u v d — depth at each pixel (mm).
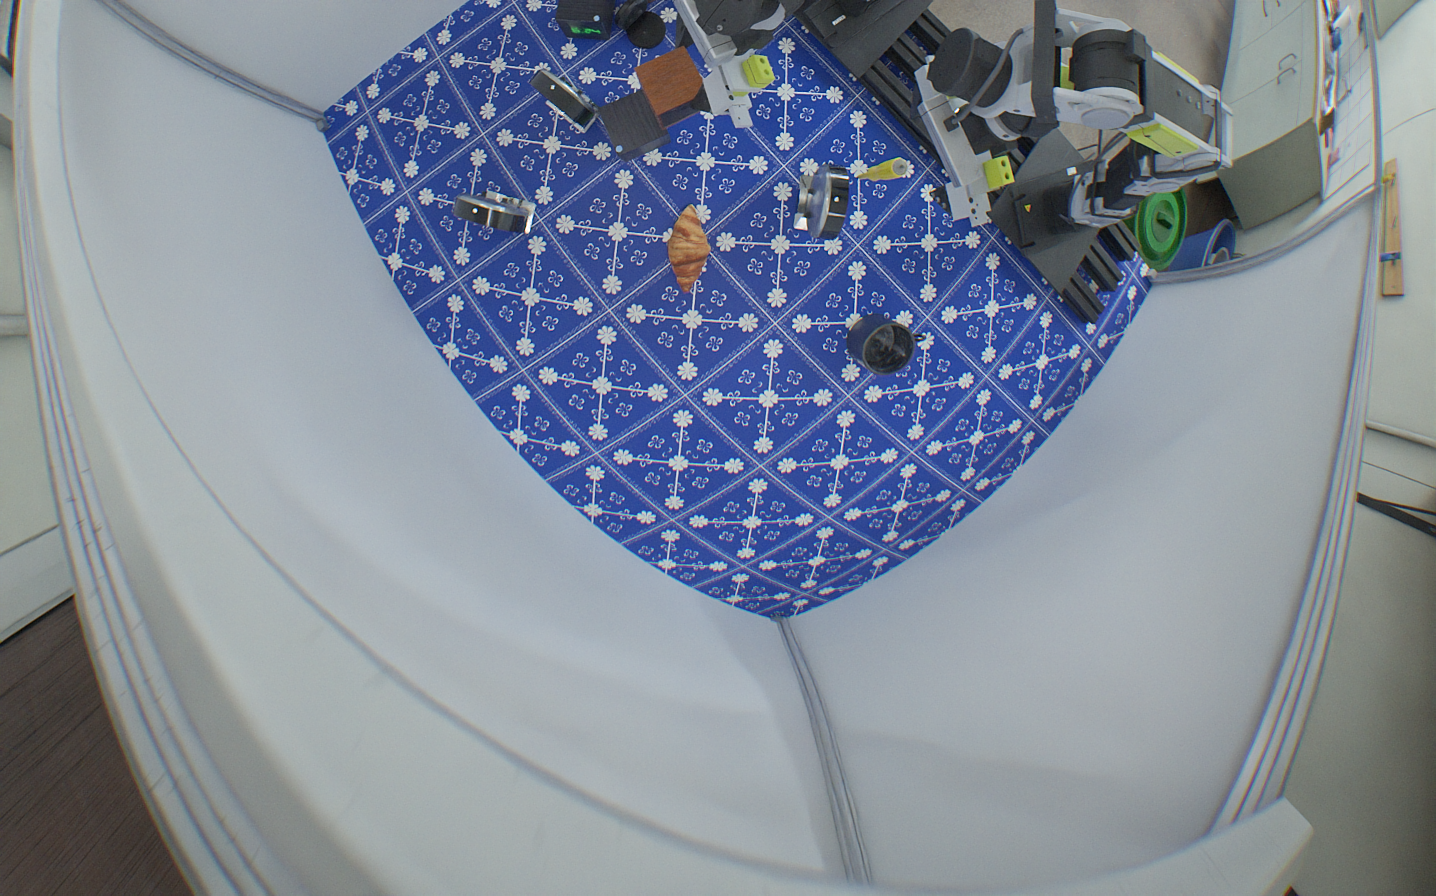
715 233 697
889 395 566
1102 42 292
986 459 477
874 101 793
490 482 399
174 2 392
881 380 579
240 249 356
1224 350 215
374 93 785
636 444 536
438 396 492
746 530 452
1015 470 448
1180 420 177
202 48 467
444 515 271
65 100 129
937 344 600
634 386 584
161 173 285
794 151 756
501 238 683
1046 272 600
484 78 806
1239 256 884
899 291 646
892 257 673
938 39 801
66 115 123
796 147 759
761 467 516
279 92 644
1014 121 376
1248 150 993
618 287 656
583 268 668
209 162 392
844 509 463
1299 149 651
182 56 427
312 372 321
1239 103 1230
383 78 799
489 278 652
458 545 228
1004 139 397
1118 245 614
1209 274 424
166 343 126
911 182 727
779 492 491
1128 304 578
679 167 744
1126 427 310
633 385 584
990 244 671
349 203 678
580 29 803
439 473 344
